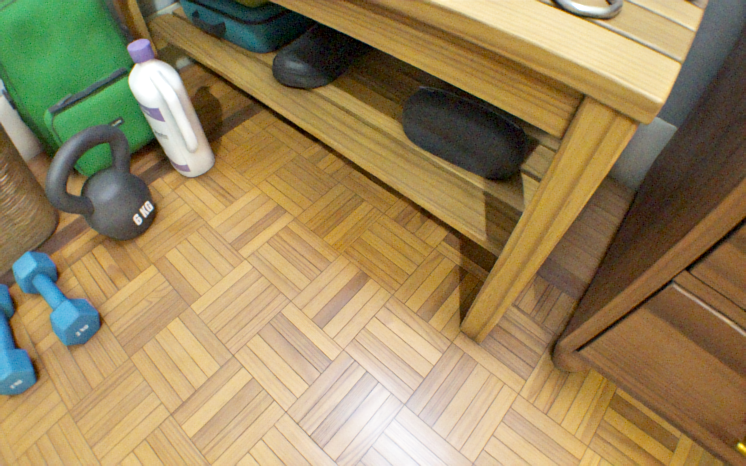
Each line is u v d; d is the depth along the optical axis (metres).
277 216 0.725
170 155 0.736
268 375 0.558
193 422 0.517
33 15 0.548
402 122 0.584
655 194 0.495
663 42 0.247
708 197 0.278
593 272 0.658
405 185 0.543
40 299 0.618
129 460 0.483
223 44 0.761
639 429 0.508
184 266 0.662
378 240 0.695
